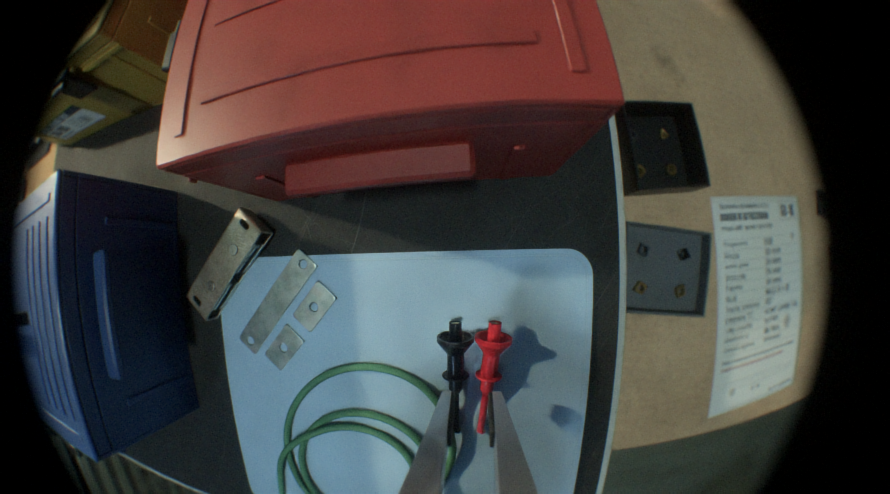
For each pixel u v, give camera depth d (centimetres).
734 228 31.7
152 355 21.1
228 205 24.3
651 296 33.5
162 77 20.7
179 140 12.1
